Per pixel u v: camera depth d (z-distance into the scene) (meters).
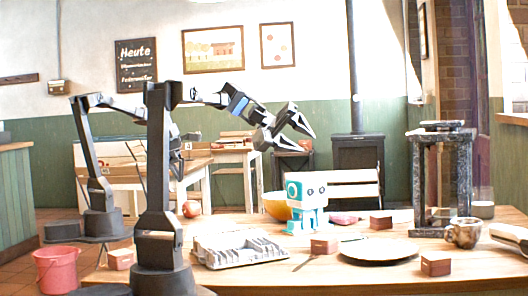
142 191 5.588
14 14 6.250
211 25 5.917
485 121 3.473
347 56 5.746
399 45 5.652
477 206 1.633
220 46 5.909
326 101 5.829
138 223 1.077
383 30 5.659
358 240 1.436
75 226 1.636
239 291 1.193
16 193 4.278
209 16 5.909
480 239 1.416
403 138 5.754
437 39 3.791
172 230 1.045
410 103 5.156
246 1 5.832
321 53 5.782
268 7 5.806
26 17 6.230
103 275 1.288
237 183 6.070
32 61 6.278
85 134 1.620
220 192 5.791
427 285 1.131
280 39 5.808
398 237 1.509
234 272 1.283
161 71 6.055
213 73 5.973
